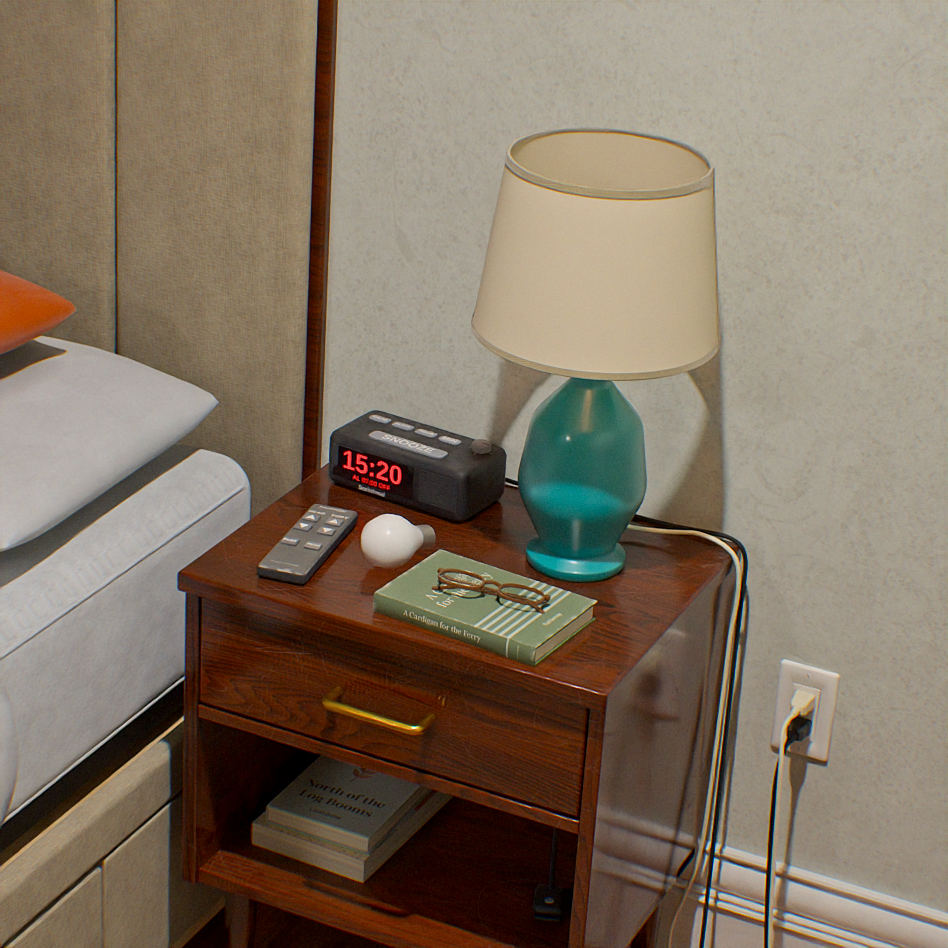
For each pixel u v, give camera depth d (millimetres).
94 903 2716
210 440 3000
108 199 2946
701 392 2749
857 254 2610
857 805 2853
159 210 2911
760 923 2951
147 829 2790
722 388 2736
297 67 2762
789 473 2738
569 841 2889
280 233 2848
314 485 2841
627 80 2654
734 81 2601
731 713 2883
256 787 2882
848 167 2579
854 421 2681
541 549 2679
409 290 2868
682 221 2453
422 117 2779
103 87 2887
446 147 2779
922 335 2610
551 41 2676
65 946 2678
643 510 2837
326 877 2792
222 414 2978
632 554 2727
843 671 2798
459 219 2805
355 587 2615
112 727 2736
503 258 2499
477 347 2856
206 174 2864
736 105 2609
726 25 2582
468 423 2898
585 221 2429
